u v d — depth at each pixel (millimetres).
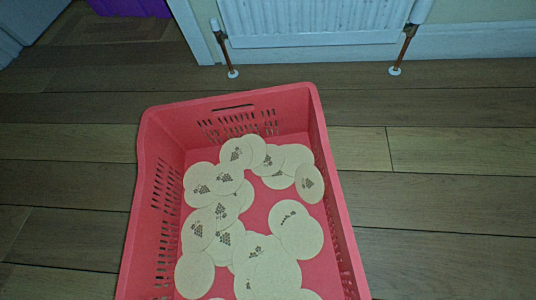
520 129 659
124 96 888
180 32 1051
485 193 585
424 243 545
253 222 594
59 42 1112
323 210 591
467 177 609
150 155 531
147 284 452
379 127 709
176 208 607
